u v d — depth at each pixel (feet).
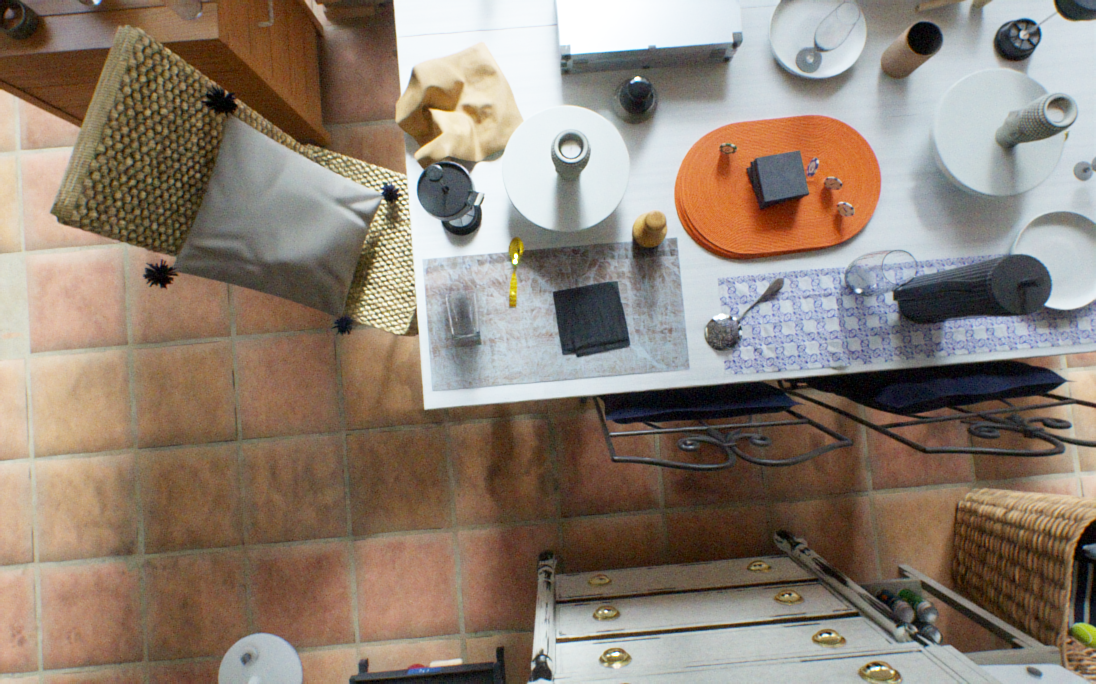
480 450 5.611
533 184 2.965
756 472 5.603
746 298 3.138
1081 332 3.130
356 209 3.796
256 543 5.568
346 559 5.563
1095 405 2.992
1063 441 2.605
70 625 5.536
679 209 3.150
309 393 5.636
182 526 5.576
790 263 3.151
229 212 3.169
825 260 3.152
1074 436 5.622
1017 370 3.217
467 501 5.588
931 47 3.015
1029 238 3.125
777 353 3.125
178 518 5.579
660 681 3.163
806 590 4.380
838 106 3.192
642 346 3.125
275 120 5.138
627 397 3.325
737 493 5.593
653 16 2.997
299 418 5.624
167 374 5.644
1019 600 4.555
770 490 5.596
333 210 3.616
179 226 3.185
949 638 5.527
